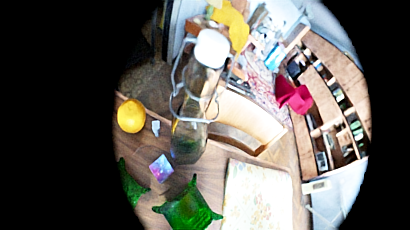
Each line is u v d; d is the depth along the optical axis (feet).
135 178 0.470
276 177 1.247
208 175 0.842
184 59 4.239
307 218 4.968
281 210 1.130
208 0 2.758
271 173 1.232
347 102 5.285
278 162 5.348
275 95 8.949
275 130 1.489
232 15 4.042
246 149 1.846
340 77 5.220
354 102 4.046
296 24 11.276
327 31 7.226
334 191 4.560
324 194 5.099
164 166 0.562
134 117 0.450
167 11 2.033
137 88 2.425
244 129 1.513
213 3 2.862
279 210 1.112
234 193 0.885
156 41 3.517
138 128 0.498
